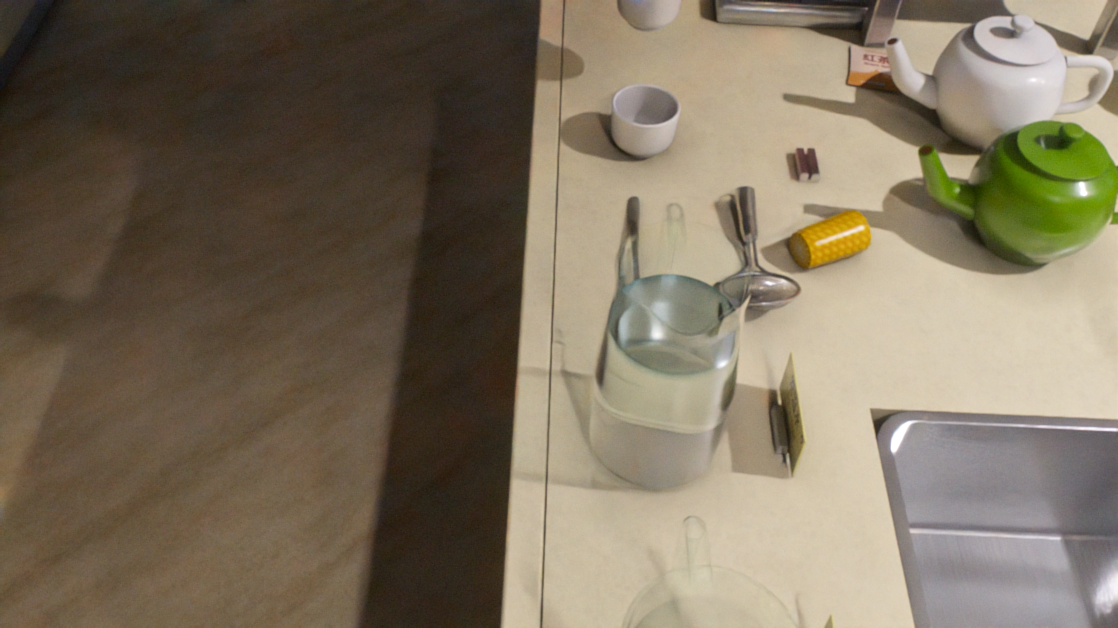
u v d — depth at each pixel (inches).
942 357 37.35
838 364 36.93
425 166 95.93
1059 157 37.75
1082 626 38.18
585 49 48.38
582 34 49.14
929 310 38.78
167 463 74.46
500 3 113.41
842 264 40.13
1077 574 39.54
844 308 38.66
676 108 42.77
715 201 42.11
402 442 76.46
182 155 95.48
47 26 107.23
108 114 98.73
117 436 75.74
